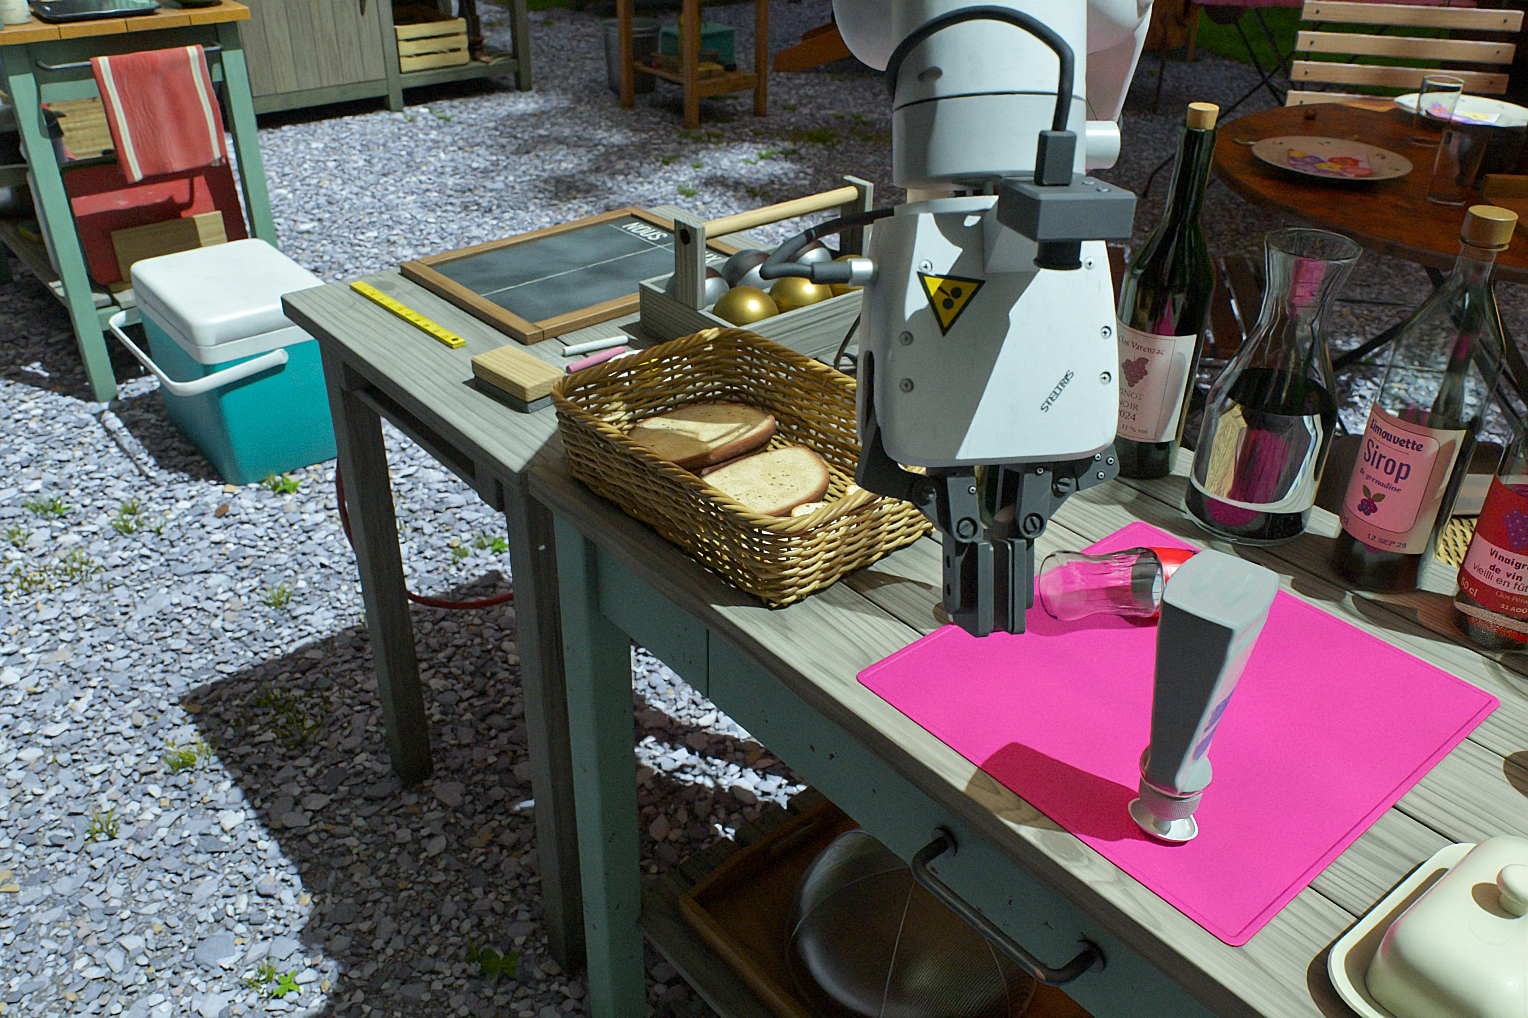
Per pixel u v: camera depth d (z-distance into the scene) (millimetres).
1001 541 524
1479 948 620
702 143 4783
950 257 485
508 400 1262
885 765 876
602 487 1060
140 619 2180
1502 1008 602
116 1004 1522
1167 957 693
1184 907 708
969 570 521
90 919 1628
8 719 1948
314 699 2005
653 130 4946
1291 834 758
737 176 4450
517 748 1918
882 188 4390
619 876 1332
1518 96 4020
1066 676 882
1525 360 3258
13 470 2598
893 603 954
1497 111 2422
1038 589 972
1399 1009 640
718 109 5271
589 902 1367
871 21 560
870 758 888
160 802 1808
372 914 1658
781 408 1159
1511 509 872
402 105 5074
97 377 2822
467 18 5477
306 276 2569
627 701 1225
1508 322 3464
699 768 1909
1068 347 499
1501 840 686
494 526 2450
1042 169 429
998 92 469
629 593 1091
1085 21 485
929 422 495
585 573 1119
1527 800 789
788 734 961
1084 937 773
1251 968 676
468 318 1446
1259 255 3884
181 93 2624
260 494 2533
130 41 2602
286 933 1619
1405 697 871
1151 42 5228
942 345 489
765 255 1423
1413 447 914
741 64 5964
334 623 2194
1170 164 4707
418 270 1532
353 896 1682
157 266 2597
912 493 512
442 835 1763
